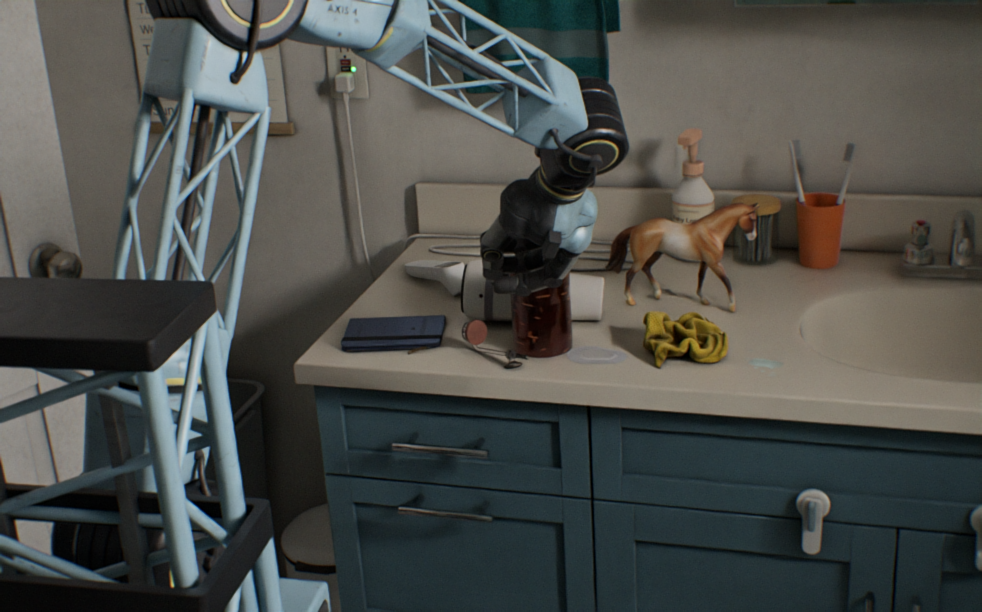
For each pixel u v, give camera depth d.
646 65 2.118
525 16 2.047
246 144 2.384
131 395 1.033
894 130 2.042
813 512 1.702
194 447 1.034
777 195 2.113
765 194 2.119
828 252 2.039
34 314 0.949
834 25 2.010
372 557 1.994
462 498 1.897
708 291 1.999
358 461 1.926
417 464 1.897
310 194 2.384
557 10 2.027
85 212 2.543
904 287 1.969
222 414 1.015
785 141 2.098
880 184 2.080
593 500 1.857
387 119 2.285
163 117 1.198
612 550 1.855
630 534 1.837
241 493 1.048
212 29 1.123
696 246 1.895
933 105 2.011
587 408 1.784
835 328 1.965
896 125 2.038
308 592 1.320
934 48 1.980
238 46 1.140
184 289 0.974
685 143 2.029
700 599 1.853
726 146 2.129
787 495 1.744
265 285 2.485
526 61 1.378
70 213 2.061
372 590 2.018
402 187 2.325
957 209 2.037
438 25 2.194
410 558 1.974
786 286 1.996
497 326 1.931
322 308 2.467
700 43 2.079
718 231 1.887
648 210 2.185
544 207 1.547
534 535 1.894
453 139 2.263
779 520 1.761
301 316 2.487
